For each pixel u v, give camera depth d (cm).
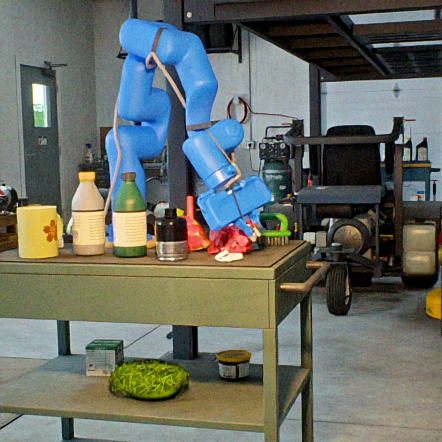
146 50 199.0
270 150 999.2
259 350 420.9
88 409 195.9
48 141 979.6
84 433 304.8
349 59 671.6
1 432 308.0
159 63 196.8
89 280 190.3
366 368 383.1
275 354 179.9
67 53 1026.0
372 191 500.0
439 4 350.3
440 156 988.5
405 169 749.9
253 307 180.1
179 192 389.3
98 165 1038.0
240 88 1052.9
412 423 307.5
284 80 1036.2
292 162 1044.4
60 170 1007.3
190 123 202.3
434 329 458.5
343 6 361.3
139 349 428.7
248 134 1056.3
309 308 224.8
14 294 196.2
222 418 187.3
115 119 219.0
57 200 1003.0
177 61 199.3
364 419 313.1
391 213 547.9
